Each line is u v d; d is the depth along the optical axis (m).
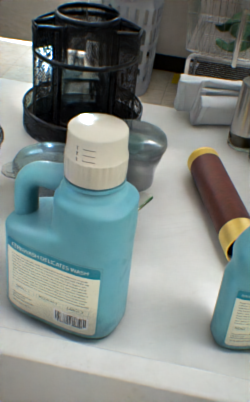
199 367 0.627
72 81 0.968
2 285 0.699
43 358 0.517
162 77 3.423
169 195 0.901
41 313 0.636
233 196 0.820
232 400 0.501
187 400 0.507
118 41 0.998
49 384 0.526
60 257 0.579
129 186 0.581
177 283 0.735
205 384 0.512
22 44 3.631
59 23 0.981
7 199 0.848
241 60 2.709
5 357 0.521
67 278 0.590
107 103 1.007
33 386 0.530
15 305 0.655
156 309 0.693
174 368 0.523
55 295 0.611
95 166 0.522
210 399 0.502
